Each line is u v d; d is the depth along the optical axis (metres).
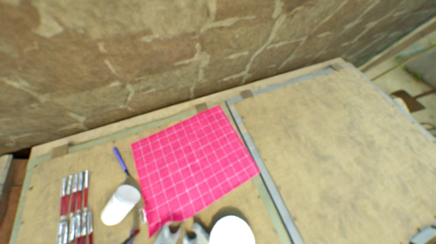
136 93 0.547
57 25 0.276
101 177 0.412
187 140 0.470
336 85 0.602
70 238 0.336
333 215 0.377
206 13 0.359
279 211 0.385
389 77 1.524
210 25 0.397
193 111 0.530
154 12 0.314
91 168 0.423
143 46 0.374
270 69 0.752
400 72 1.566
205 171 0.425
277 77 0.654
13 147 0.569
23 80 0.344
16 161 0.492
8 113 0.407
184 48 0.427
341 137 0.487
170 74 0.516
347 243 0.349
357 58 1.088
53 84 0.382
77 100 0.466
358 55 1.025
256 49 0.558
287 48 0.627
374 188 0.410
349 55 0.973
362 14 0.593
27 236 0.342
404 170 0.437
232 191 0.402
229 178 0.416
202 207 0.380
